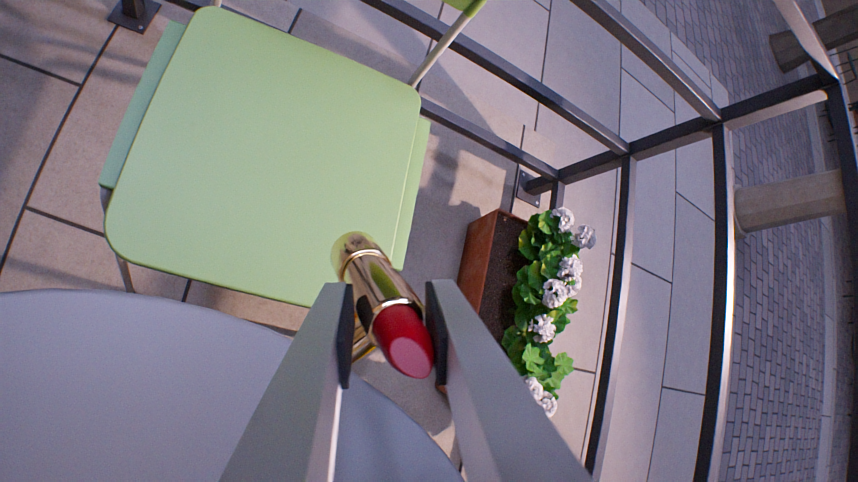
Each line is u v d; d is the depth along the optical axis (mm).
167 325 230
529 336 978
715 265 745
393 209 627
